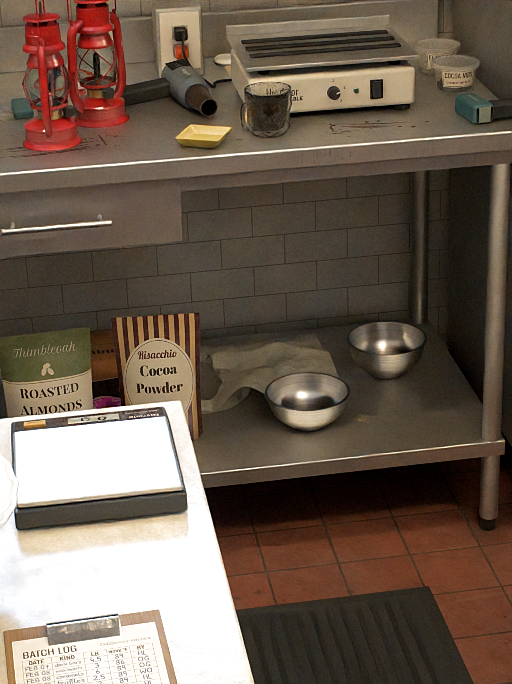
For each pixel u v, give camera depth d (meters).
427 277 3.763
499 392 3.223
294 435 3.319
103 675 1.484
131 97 3.161
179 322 3.227
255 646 3.012
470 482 3.550
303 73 3.033
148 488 1.734
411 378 3.543
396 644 3.003
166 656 1.510
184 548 1.688
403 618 3.079
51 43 2.874
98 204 2.906
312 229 3.732
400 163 2.975
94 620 1.547
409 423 3.351
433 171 3.720
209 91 3.254
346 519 3.425
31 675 1.488
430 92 3.197
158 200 2.922
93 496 1.725
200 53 3.336
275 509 3.473
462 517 3.417
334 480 3.578
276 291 3.784
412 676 2.912
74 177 2.851
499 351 3.182
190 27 3.308
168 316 3.220
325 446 3.272
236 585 3.210
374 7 3.508
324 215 3.722
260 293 3.779
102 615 1.558
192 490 1.797
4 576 1.649
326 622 3.075
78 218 2.911
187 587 1.621
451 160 2.990
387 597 3.146
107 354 3.475
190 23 3.304
